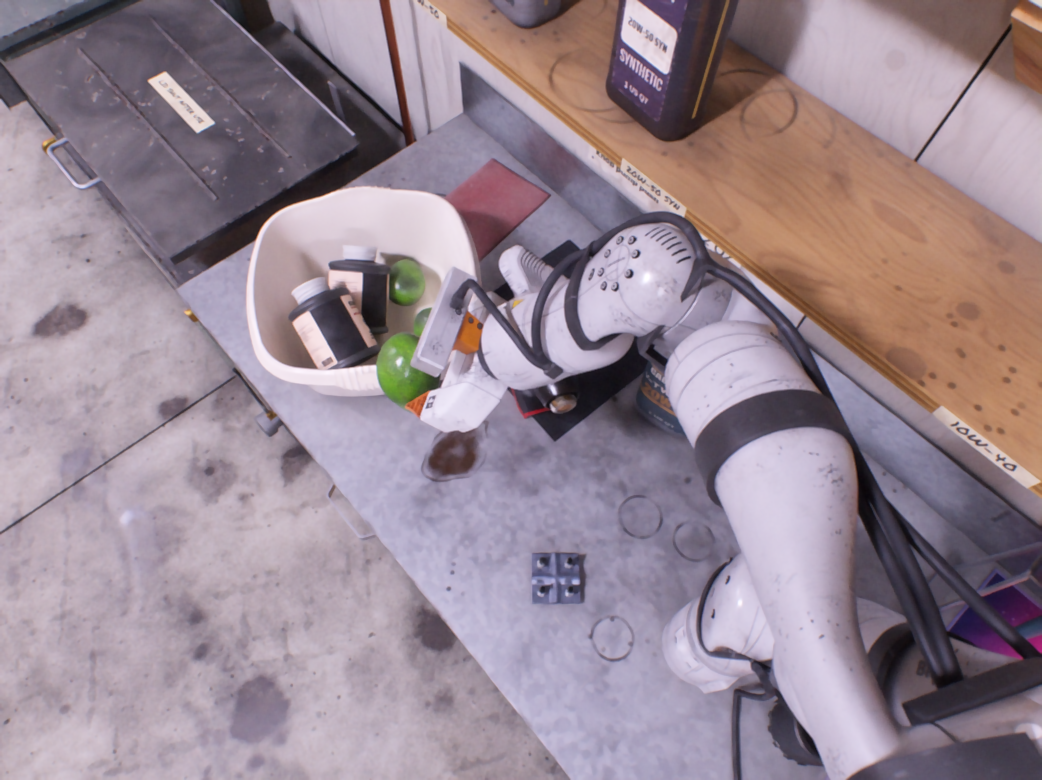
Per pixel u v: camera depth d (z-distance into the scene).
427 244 1.113
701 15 0.584
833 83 0.717
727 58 0.761
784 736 0.814
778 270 0.639
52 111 1.300
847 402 0.989
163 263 1.363
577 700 0.877
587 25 0.783
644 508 0.986
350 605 1.793
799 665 0.276
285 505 1.907
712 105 0.730
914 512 0.989
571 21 0.785
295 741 1.658
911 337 0.609
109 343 2.124
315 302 0.930
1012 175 0.642
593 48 0.766
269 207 1.234
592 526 0.974
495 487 0.998
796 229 0.660
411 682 1.715
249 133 1.285
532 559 0.941
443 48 1.250
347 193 1.032
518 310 0.542
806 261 0.643
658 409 0.993
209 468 1.952
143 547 1.855
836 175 0.689
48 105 1.307
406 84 1.447
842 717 0.251
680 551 0.960
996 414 0.577
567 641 0.907
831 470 0.319
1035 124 0.603
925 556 0.351
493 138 1.294
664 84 0.654
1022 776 0.217
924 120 0.670
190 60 1.362
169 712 1.684
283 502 1.910
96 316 2.165
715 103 0.731
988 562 0.876
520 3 0.752
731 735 0.863
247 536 1.869
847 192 0.680
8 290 2.202
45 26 1.419
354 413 1.047
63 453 1.968
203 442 1.986
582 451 1.023
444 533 0.968
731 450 0.337
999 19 0.575
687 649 0.786
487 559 0.952
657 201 1.039
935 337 0.609
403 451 1.020
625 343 0.513
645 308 0.418
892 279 0.635
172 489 1.924
